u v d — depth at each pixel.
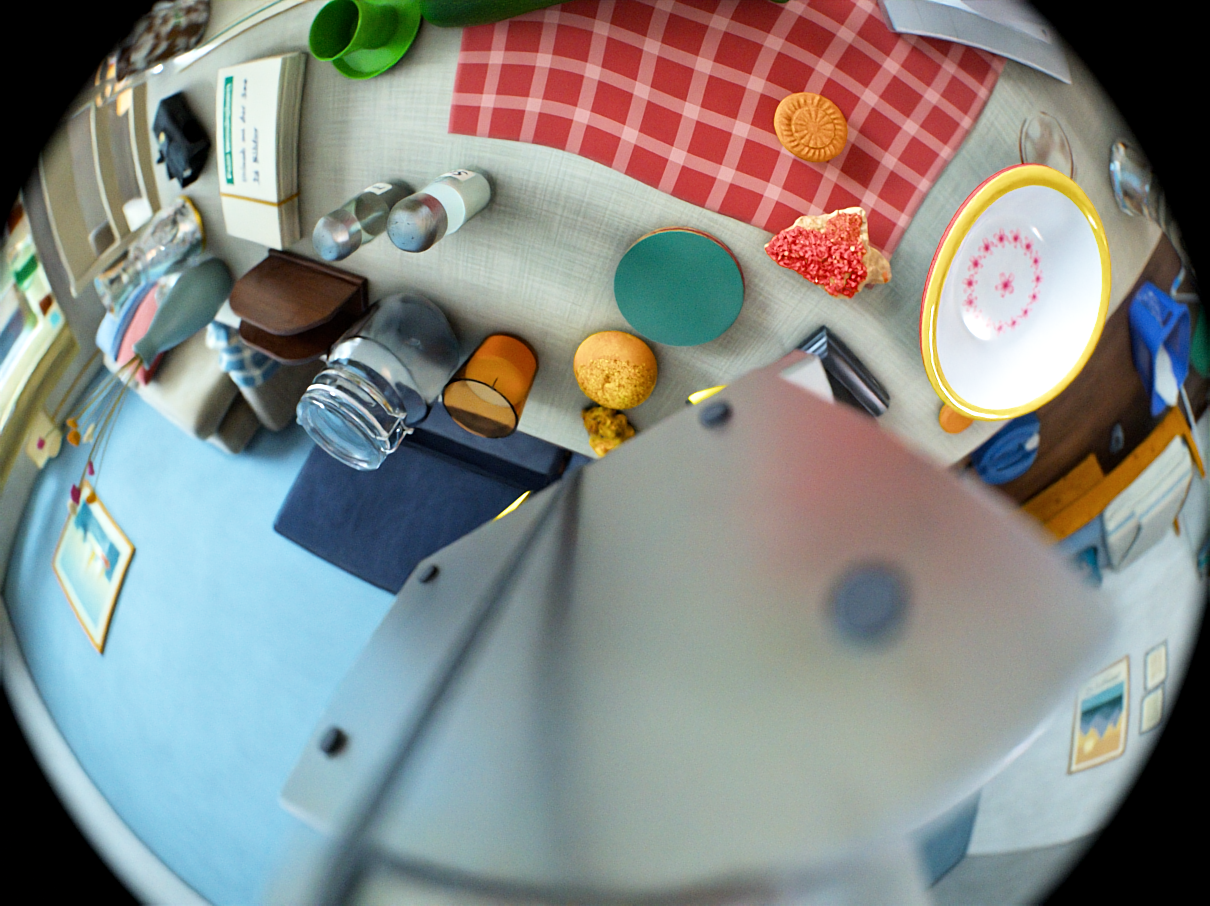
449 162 0.197
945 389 0.190
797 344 0.260
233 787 0.408
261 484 0.944
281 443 1.041
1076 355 0.102
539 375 0.357
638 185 0.196
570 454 1.078
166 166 0.122
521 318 0.305
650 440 0.074
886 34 0.057
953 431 0.249
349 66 0.120
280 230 0.219
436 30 0.110
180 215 0.181
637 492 0.058
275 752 0.555
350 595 0.898
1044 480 0.936
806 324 0.243
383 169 0.201
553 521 0.068
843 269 0.183
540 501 0.082
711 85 0.131
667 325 0.267
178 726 0.407
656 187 0.194
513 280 0.275
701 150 0.167
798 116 0.123
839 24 0.067
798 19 0.076
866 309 0.214
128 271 0.143
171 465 0.801
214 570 0.739
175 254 0.203
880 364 0.245
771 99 0.127
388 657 0.057
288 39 0.079
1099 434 0.555
